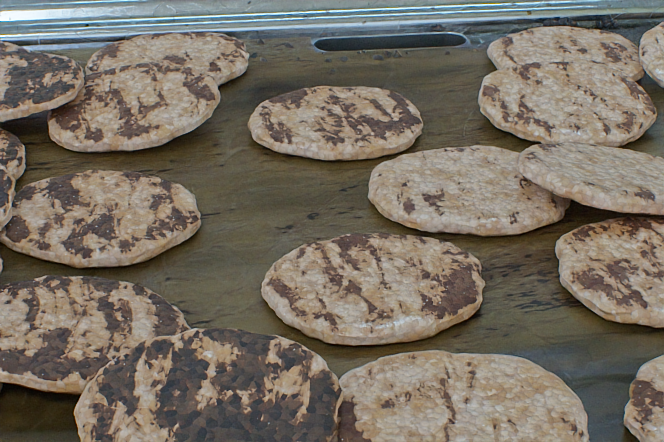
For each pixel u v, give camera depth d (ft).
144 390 2.038
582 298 2.374
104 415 2.004
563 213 2.651
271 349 2.088
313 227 2.639
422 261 2.452
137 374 2.059
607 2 3.631
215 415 2.001
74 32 3.444
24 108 2.899
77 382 2.090
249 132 3.005
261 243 2.584
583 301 2.373
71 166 2.857
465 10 3.575
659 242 2.515
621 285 2.382
